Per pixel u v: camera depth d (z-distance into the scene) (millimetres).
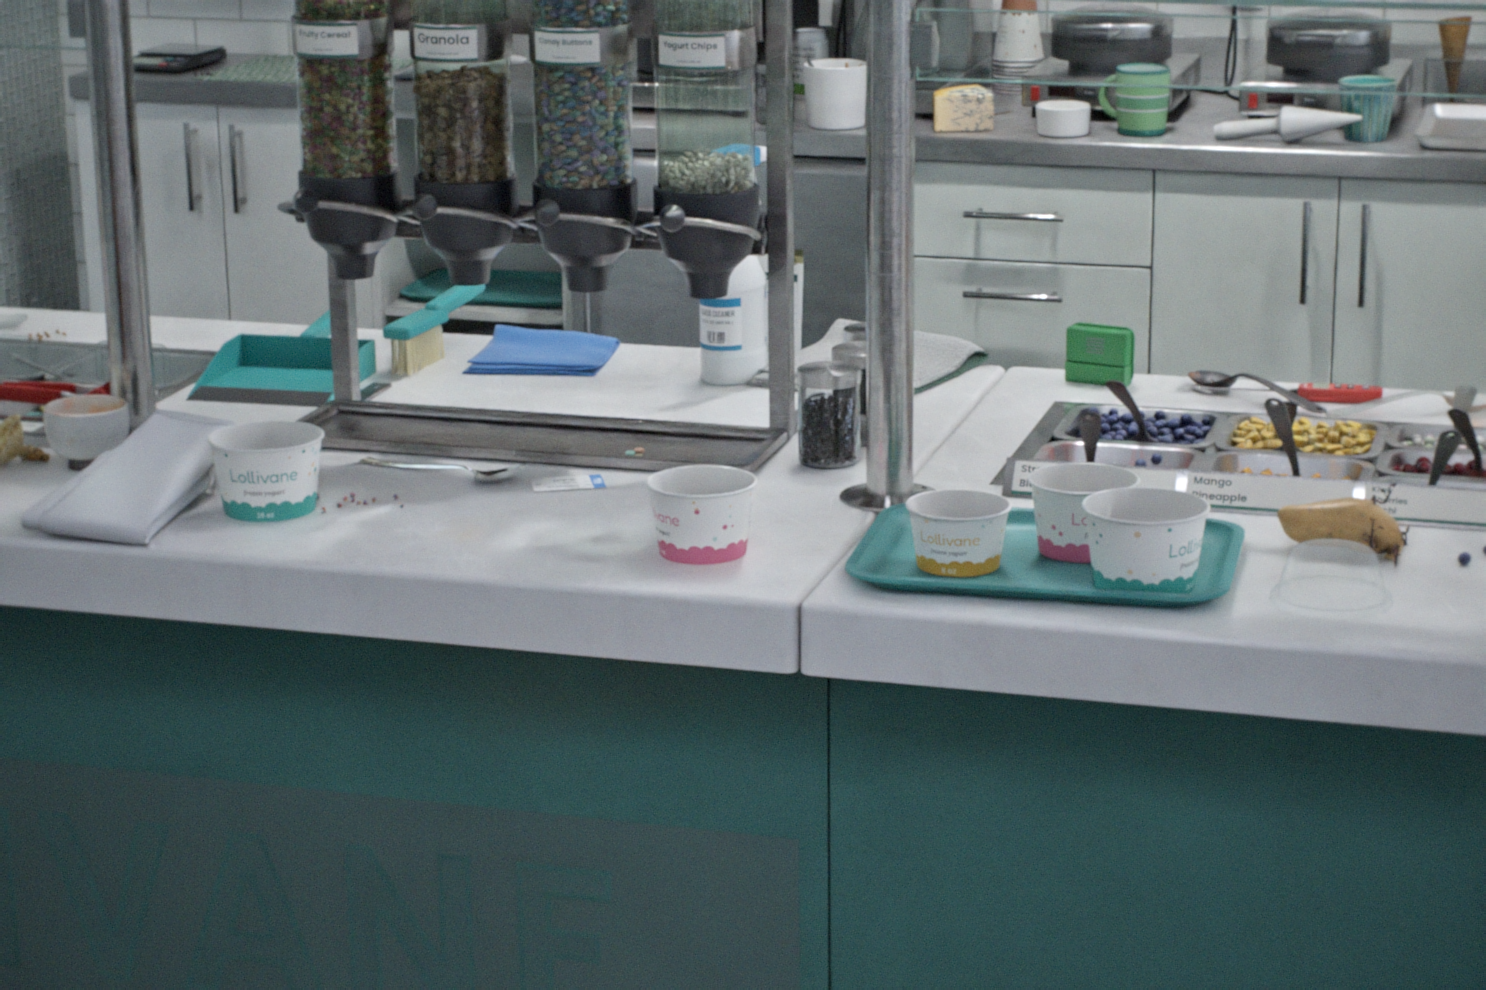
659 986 3112
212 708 3172
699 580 2903
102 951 3293
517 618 2920
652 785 3052
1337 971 2900
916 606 2821
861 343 3370
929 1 5463
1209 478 3109
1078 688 2779
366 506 3152
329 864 3183
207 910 3241
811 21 5698
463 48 3230
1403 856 2851
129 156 3289
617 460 3269
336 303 3492
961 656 2803
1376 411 3471
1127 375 3587
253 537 3052
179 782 3208
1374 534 2928
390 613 2958
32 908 3303
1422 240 4975
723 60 3160
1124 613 2795
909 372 3109
